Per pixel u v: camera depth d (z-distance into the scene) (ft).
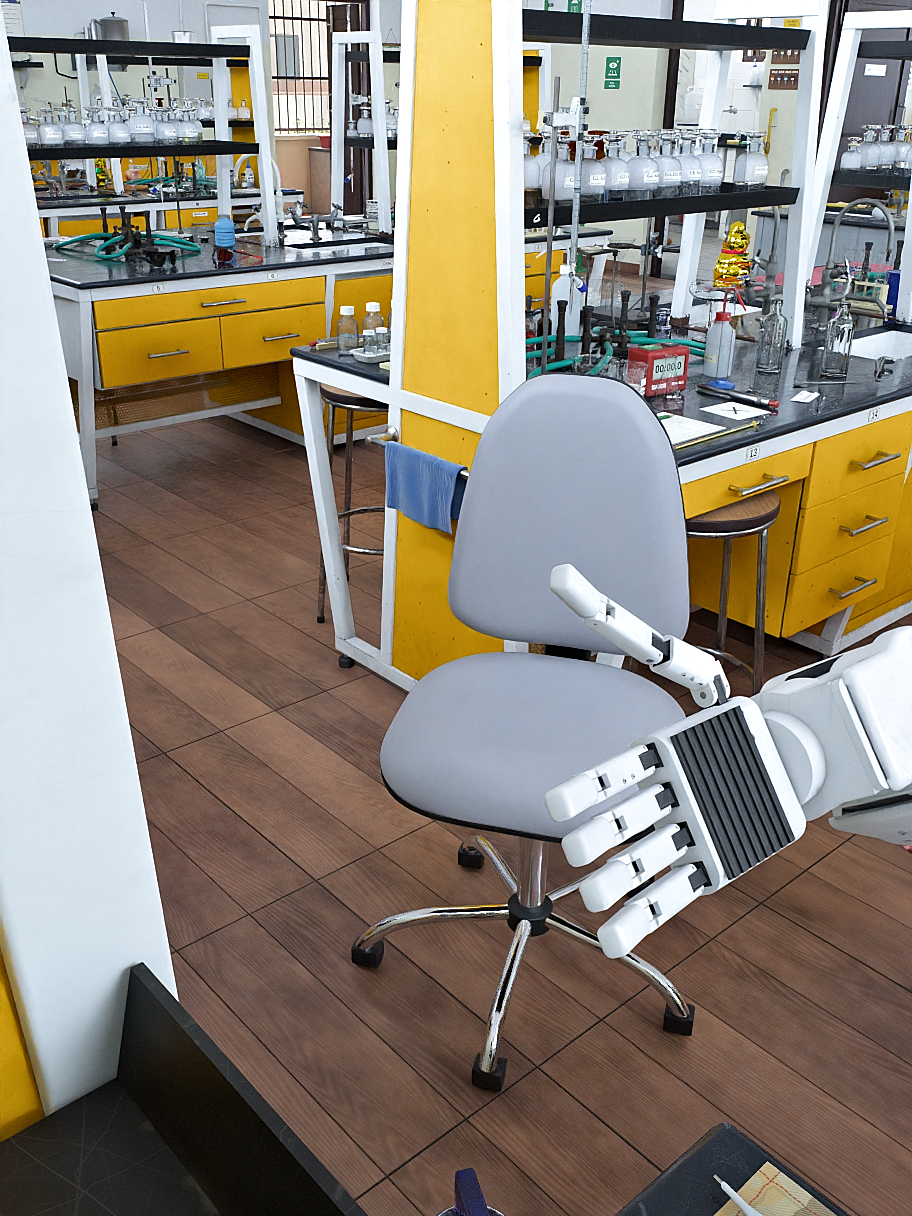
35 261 0.720
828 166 10.508
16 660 0.801
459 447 7.795
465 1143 5.369
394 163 36.169
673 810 1.775
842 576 8.420
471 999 6.217
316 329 13.888
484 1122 5.480
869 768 1.866
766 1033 6.020
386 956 6.513
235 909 6.867
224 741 8.617
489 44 6.603
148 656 9.872
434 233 7.398
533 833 5.247
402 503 8.019
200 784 8.095
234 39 31.327
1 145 0.684
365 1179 5.185
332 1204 0.758
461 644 8.391
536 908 6.187
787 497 7.815
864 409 7.681
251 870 7.209
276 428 15.560
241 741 8.620
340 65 15.408
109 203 19.693
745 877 7.212
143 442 15.718
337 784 8.108
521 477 5.749
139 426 14.011
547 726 5.556
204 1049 0.875
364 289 14.250
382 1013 6.113
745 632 10.467
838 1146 5.381
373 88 14.965
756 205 8.490
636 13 28.293
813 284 12.262
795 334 9.164
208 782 8.109
